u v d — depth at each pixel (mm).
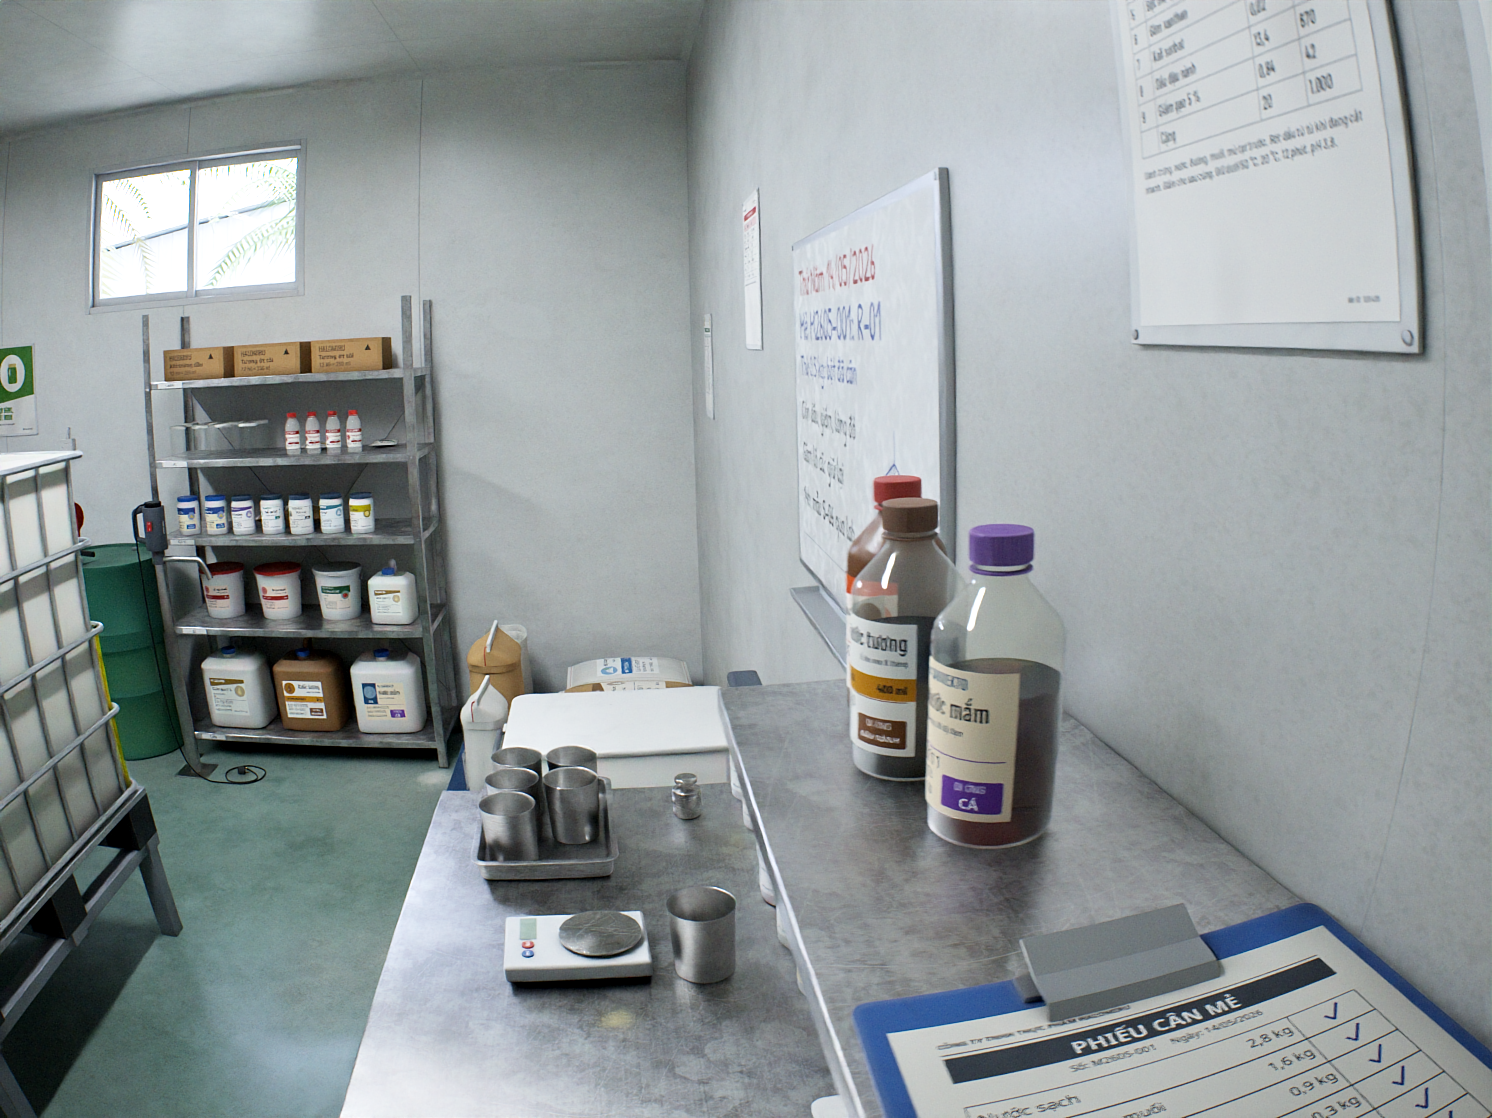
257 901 2553
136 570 3529
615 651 4280
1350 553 383
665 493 4259
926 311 975
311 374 3580
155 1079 1579
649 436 4231
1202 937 370
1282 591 436
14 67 2752
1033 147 719
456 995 1106
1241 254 456
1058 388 704
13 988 1364
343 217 3967
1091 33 603
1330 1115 229
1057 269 695
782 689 766
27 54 2666
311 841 3015
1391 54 322
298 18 3019
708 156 3242
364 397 4042
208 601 3728
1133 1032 311
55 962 1548
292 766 3640
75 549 2078
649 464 4240
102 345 3826
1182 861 448
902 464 1082
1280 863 415
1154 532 569
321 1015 2030
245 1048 1812
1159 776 550
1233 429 482
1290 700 424
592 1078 955
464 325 4083
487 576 4176
